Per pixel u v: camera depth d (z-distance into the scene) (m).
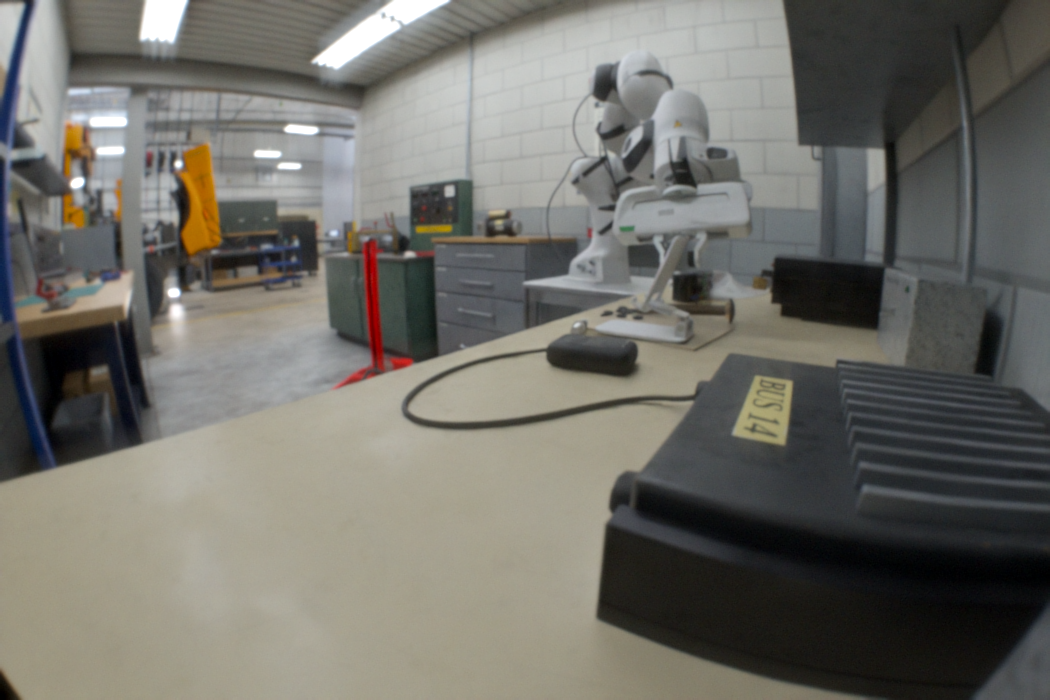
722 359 0.437
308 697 0.076
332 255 3.639
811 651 0.079
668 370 0.405
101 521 0.113
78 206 3.056
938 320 0.304
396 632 0.112
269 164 18.809
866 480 0.100
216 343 3.441
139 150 2.510
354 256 3.382
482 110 3.288
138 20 1.644
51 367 1.276
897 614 0.064
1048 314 0.180
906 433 0.116
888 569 0.075
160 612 0.084
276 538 0.148
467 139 3.374
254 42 2.649
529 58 2.944
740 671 0.092
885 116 0.575
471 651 0.108
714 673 0.094
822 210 1.293
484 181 3.375
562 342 0.417
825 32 0.356
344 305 3.632
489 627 0.119
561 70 2.804
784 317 0.662
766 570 0.088
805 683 0.079
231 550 0.132
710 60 2.194
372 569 0.142
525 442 0.264
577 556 0.159
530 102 3.001
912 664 0.059
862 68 0.419
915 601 0.062
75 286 1.206
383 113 4.117
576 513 0.190
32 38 0.706
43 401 1.133
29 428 0.425
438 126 3.619
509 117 3.136
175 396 2.106
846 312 0.603
